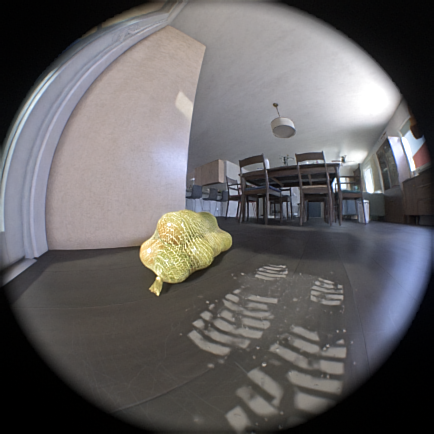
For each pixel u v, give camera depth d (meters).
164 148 0.461
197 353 0.061
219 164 5.251
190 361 0.051
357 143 1.567
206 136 3.415
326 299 0.100
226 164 5.354
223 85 1.423
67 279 0.089
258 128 2.808
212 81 1.322
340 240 0.384
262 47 0.441
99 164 0.281
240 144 3.856
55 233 0.161
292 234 0.668
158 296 0.147
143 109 0.353
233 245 0.473
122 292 0.132
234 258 0.329
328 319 0.064
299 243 0.442
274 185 2.400
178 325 0.097
